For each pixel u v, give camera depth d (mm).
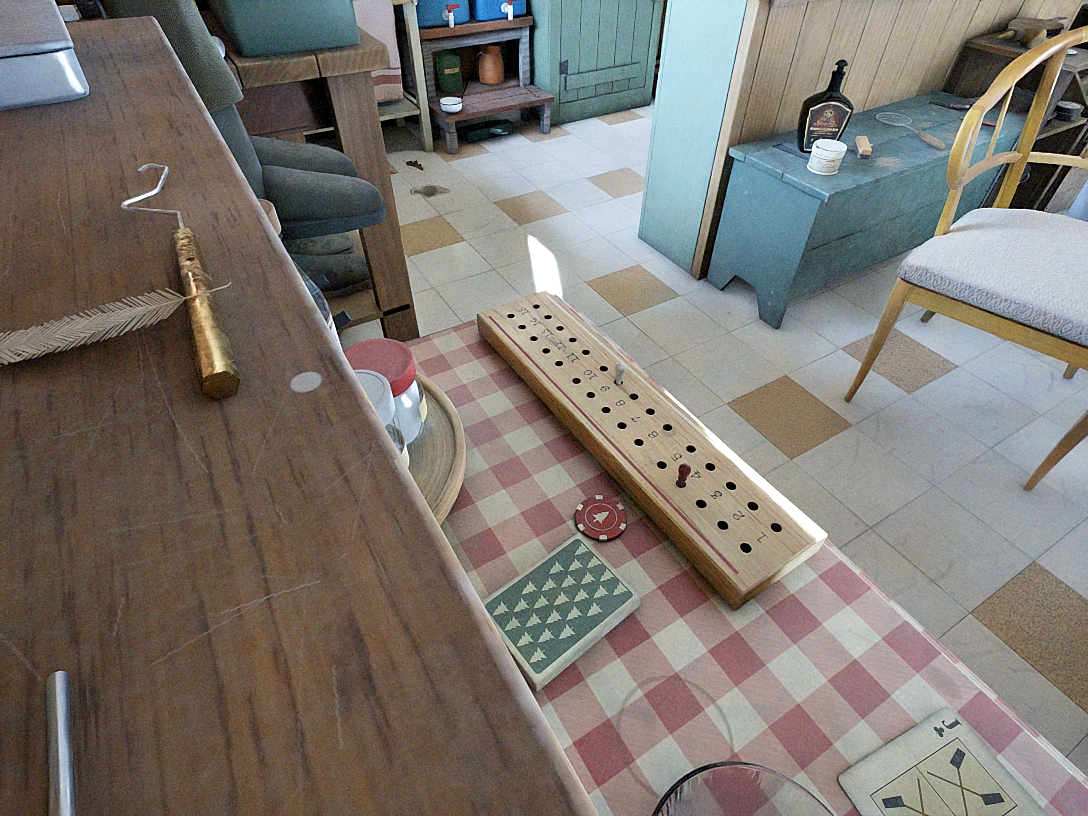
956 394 1625
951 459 1458
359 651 83
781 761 331
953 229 1394
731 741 338
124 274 151
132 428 113
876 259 1894
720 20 1576
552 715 346
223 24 1076
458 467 432
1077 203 1883
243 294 145
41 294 144
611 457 459
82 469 106
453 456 449
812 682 361
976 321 1262
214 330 125
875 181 1560
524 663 354
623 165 2691
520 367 546
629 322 1847
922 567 1246
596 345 553
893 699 355
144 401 118
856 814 314
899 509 1351
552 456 487
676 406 496
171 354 128
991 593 1206
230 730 76
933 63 1964
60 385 121
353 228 950
